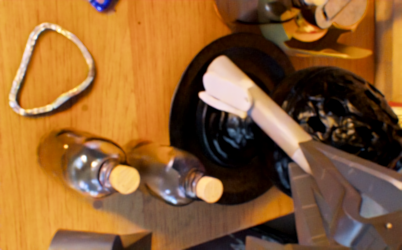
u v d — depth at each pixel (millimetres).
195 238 492
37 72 391
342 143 363
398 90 591
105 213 436
